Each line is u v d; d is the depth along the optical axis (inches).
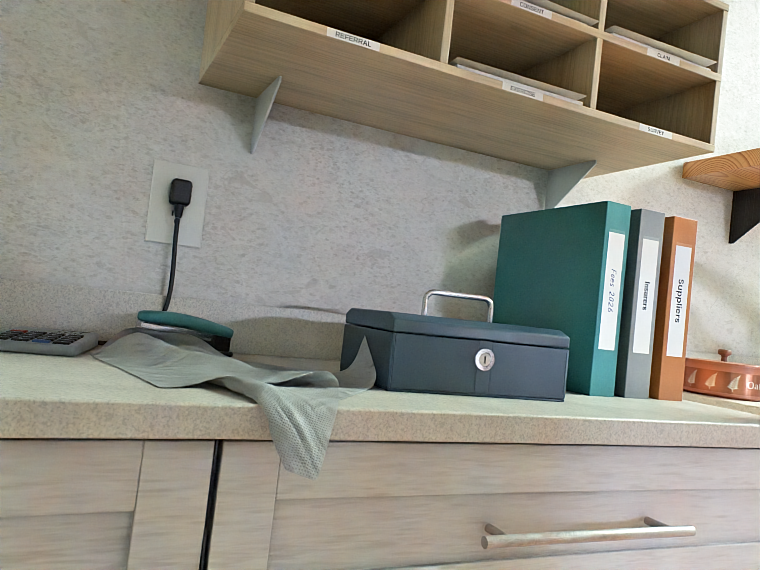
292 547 22.86
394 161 44.92
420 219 45.85
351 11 37.35
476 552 26.25
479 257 48.07
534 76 42.25
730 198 59.99
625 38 38.42
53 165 35.80
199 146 39.16
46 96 35.64
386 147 44.64
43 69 35.58
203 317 38.80
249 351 40.02
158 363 28.49
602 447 28.82
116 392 20.97
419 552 25.10
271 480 22.25
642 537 27.64
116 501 20.12
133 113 37.55
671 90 44.00
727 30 59.53
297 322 41.36
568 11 36.05
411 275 45.57
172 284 37.55
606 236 38.02
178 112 38.63
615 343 38.46
